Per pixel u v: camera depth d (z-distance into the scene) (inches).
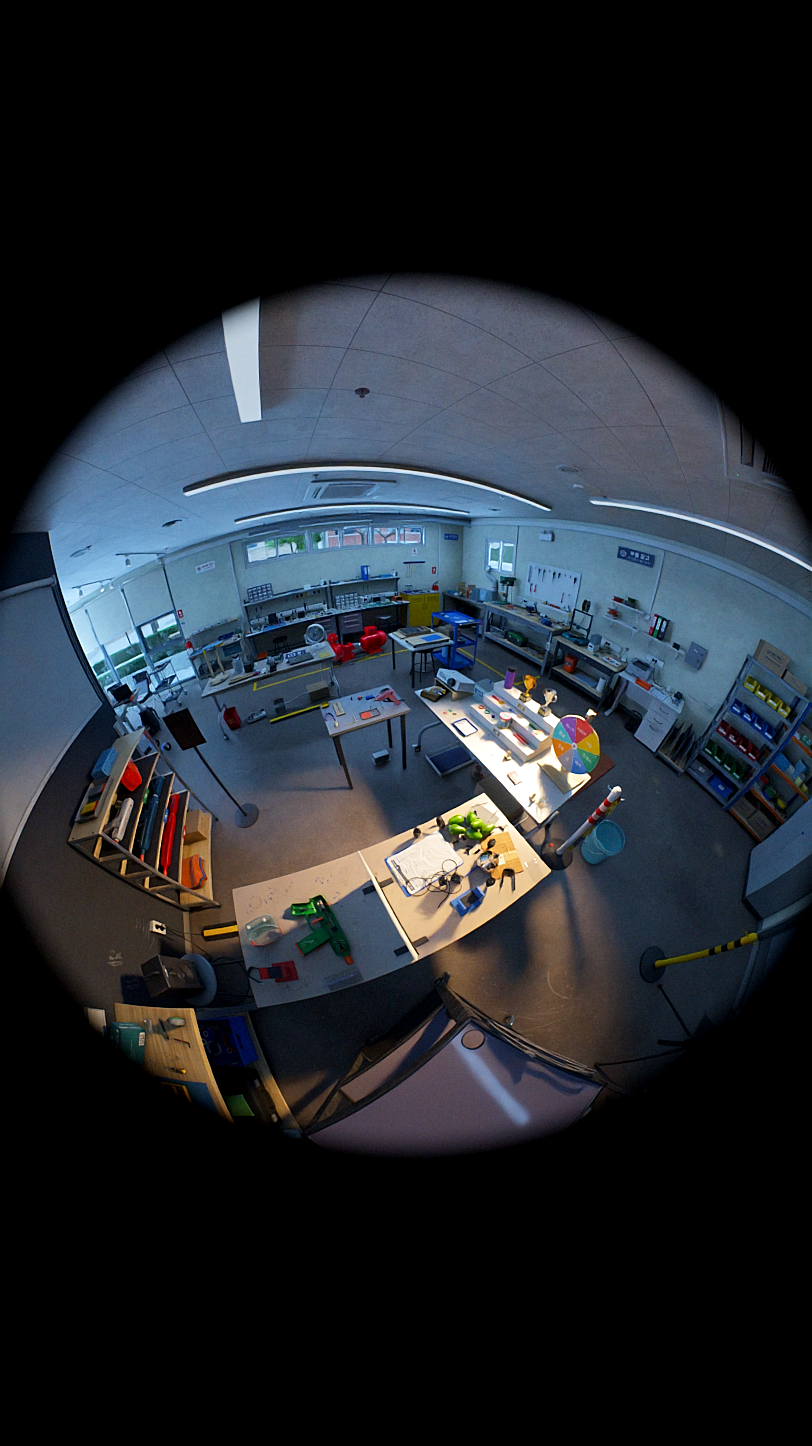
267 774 92.61
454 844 44.68
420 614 217.22
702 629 65.52
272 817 76.84
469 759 99.68
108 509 19.03
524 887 36.05
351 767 97.42
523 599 173.90
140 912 25.47
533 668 166.91
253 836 69.74
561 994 29.84
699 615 64.73
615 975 28.83
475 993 34.88
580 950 38.44
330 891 36.51
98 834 19.14
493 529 170.31
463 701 83.39
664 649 90.05
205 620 144.92
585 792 82.43
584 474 41.74
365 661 173.62
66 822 15.98
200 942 36.54
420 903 35.40
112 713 40.15
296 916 31.79
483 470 60.00
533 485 65.80
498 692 75.70
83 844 18.58
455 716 76.91
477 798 53.27
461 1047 10.42
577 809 76.88
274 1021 24.88
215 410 12.49
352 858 42.24
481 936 47.61
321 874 39.05
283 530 130.09
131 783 35.84
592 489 50.75
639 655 106.24
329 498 94.21
